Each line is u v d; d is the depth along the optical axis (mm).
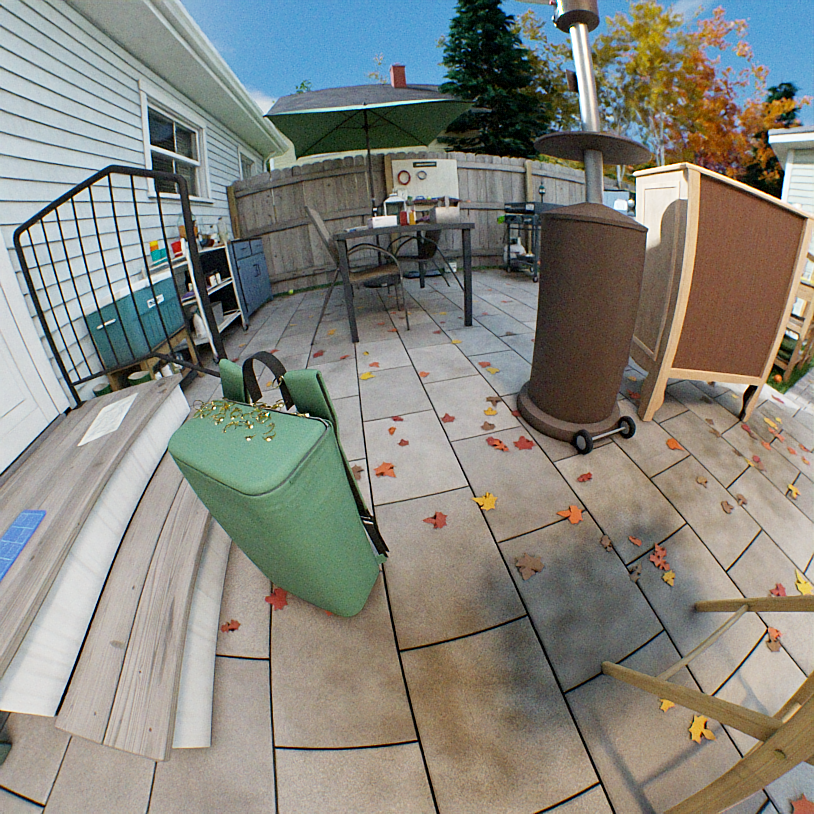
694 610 396
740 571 410
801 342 915
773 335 668
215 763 211
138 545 509
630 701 286
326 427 435
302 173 3128
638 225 618
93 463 528
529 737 288
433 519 808
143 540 526
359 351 1864
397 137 3248
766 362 729
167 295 1374
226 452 355
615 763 190
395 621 563
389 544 749
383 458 1043
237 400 507
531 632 497
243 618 541
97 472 499
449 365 1605
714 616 355
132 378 1042
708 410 1034
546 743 268
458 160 3403
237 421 388
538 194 3819
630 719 253
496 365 1568
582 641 447
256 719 322
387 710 375
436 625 546
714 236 603
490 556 690
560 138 587
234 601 579
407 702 390
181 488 700
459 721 344
